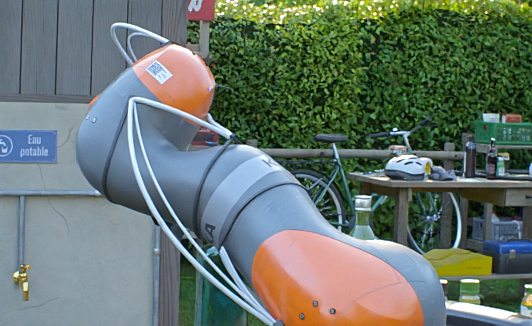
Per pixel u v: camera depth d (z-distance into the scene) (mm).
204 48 10191
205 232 1840
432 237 11151
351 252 1706
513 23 11684
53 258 5270
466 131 11408
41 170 5231
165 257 5425
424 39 11241
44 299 5268
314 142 10835
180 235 2557
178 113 1871
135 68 1916
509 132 10758
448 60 11271
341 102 10905
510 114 10995
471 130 11444
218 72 10662
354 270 1681
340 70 10814
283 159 10753
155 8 5344
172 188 1843
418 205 11162
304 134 10801
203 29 10178
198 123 1870
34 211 5232
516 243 8512
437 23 11360
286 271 1709
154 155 1870
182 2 5378
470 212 11388
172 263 5437
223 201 1807
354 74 10916
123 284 5374
